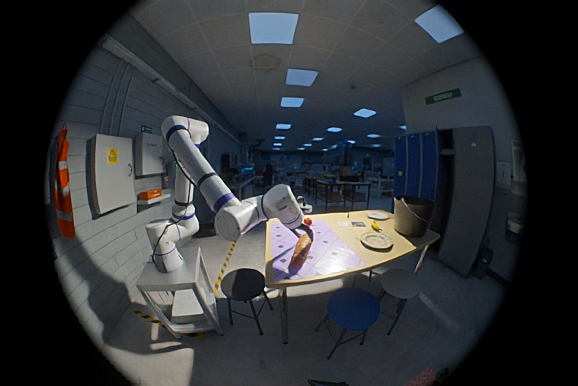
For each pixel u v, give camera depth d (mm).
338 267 534
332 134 7004
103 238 478
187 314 597
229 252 1866
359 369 354
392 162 7731
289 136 7790
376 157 10476
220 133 3846
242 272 902
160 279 495
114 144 554
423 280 931
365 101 2893
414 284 577
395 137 1945
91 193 385
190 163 430
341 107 3518
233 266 1565
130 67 432
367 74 1775
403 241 645
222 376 324
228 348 563
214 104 3058
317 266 554
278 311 965
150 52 576
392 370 236
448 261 904
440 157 1155
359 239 753
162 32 463
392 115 3342
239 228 381
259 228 2754
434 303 585
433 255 1189
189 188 680
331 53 1429
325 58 1575
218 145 3755
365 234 774
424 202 743
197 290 567
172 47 811
